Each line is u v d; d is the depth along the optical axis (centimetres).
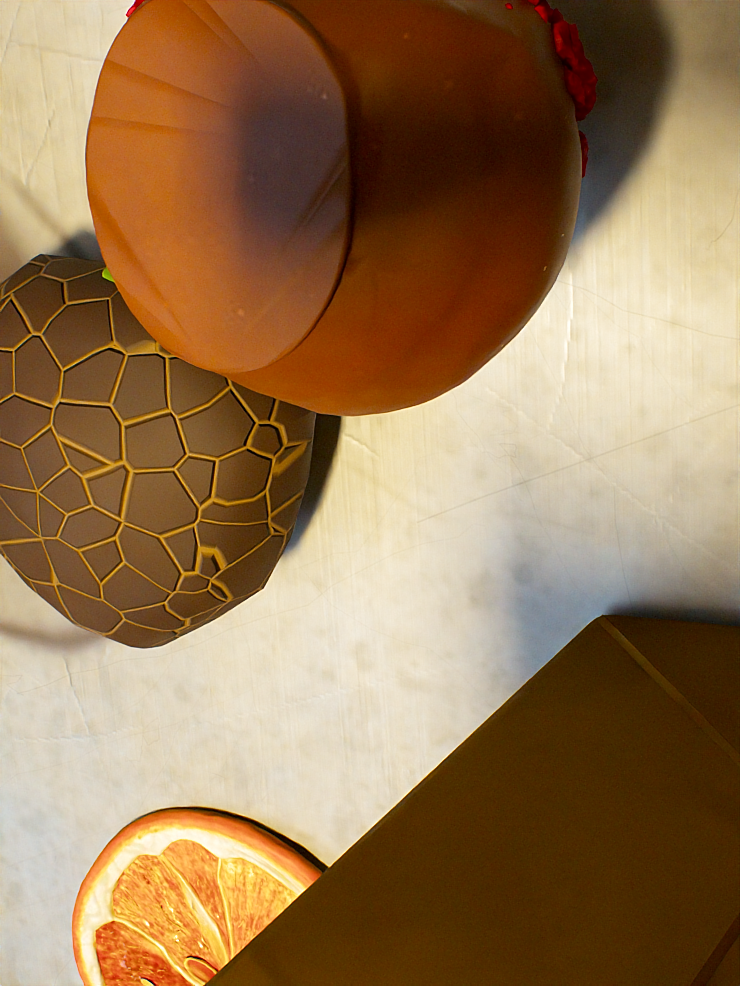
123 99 18.8
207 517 23.5
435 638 25.2
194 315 19.2
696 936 17.0
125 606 24.4
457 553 24.7
